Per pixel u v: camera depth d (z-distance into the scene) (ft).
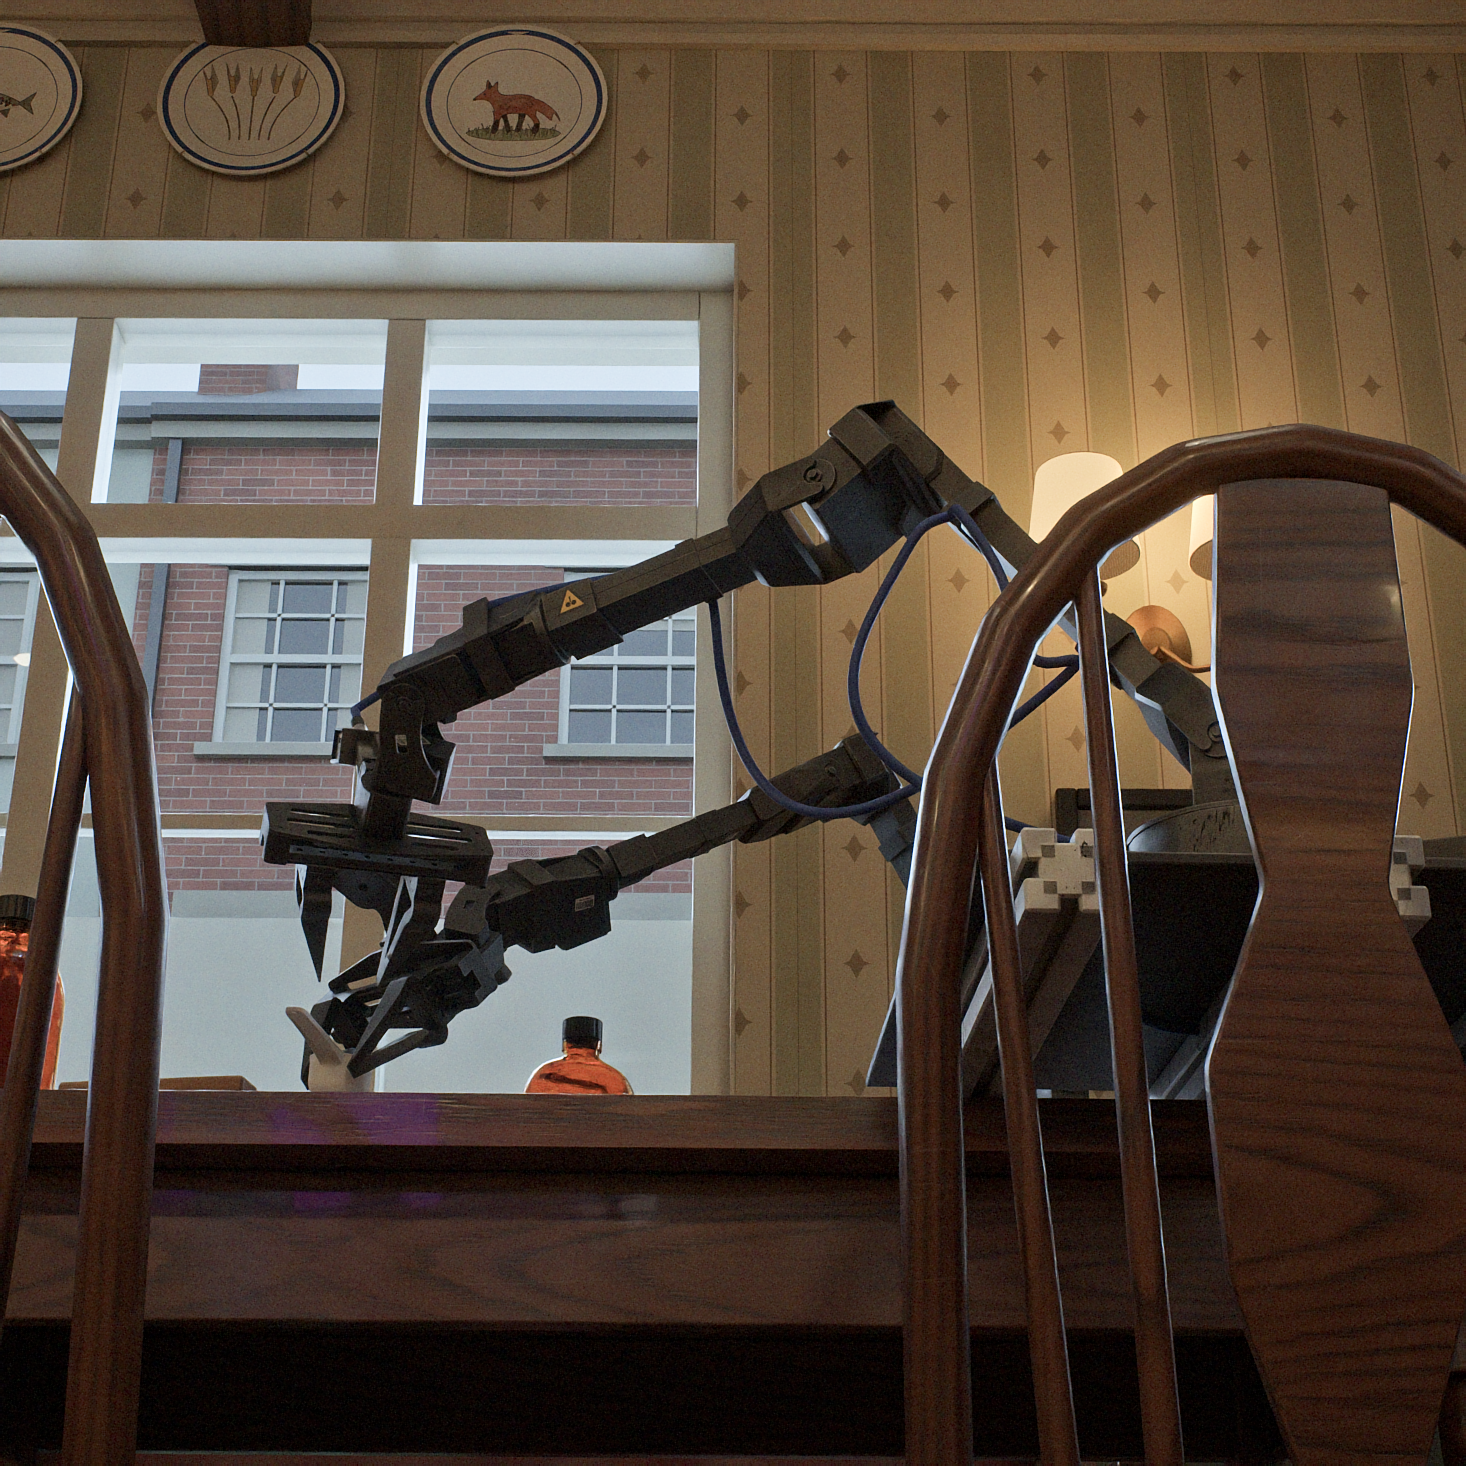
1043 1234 2.912
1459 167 10.435
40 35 10.665
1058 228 10.305
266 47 10.660
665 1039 9.311
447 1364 5.983
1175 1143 4.310
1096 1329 4.358
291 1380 5.963
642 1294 4.367
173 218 10.333
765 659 9.460
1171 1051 4.534
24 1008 2.776
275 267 10.460
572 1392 5.957
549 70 10.633
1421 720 9.347
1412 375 9.997
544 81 10.608
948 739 3.085
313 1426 5.918
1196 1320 4.356
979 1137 4.312
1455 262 10.230
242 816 9.659
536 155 10.413
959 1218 2.929
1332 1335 2.888
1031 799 9.212
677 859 6.284
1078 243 10.273
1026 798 9.214
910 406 9.939
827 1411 5.944
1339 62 10.671
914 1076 2.968
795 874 9.087
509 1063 9.272
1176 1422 2.855
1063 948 3.609
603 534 10.102
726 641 9.894
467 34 10.672
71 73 10.583
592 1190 4.445
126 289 10.614
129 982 2.767
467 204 10.361
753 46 10.682
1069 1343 6.019
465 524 10.123
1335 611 3.156
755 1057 8.792
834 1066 8.778
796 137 10.506
